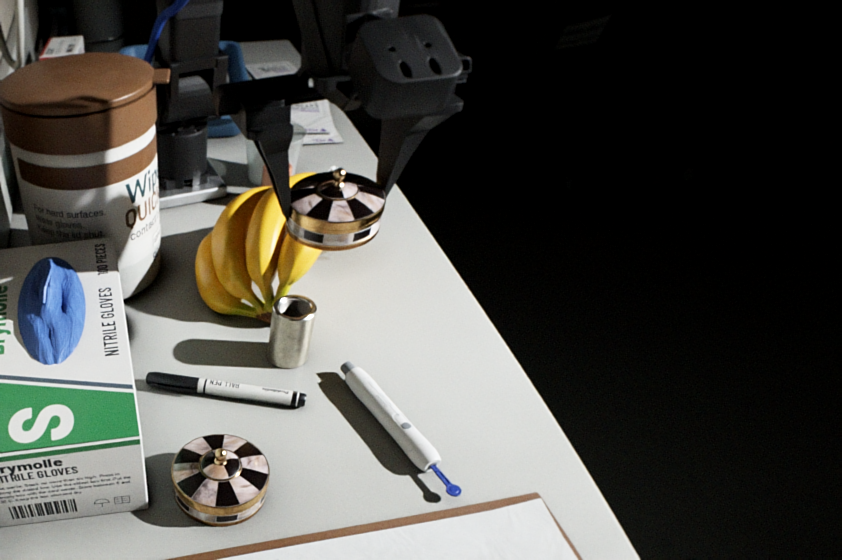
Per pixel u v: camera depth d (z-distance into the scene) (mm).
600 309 1955
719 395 1692
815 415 1625
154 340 575
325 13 350
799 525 1422
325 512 442
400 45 312
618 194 2406
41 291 478
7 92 495
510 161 2336
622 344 1846
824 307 1885
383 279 610
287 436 489
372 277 613
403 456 469
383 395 487
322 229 440
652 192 2400
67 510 443
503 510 428
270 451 481
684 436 1607
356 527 429
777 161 2426
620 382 1746
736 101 2260
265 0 2420
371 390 492
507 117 2224
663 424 1638
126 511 453
